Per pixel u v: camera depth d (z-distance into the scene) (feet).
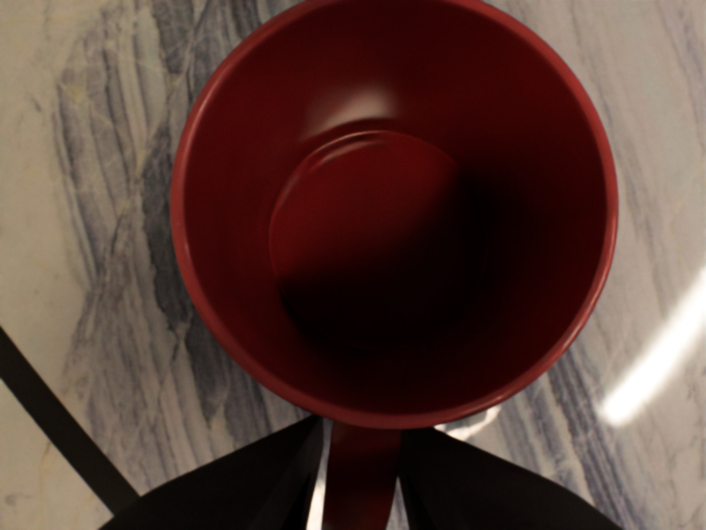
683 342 0.641
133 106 0.638
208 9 0.644
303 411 0.631
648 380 0.639
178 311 0.632
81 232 0.633
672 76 0.651
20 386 0.625
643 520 0.634
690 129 0.649
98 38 0.640
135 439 0.627
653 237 0.644
